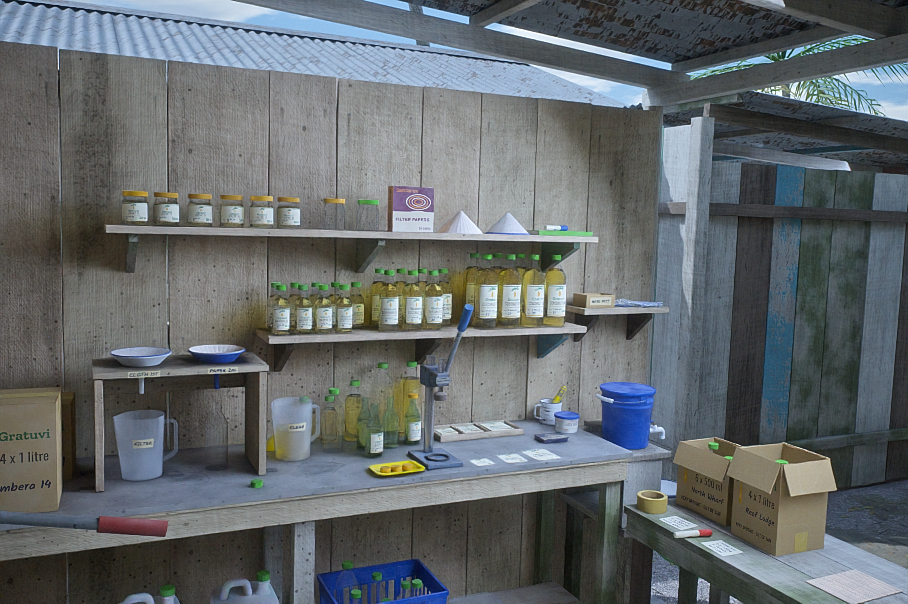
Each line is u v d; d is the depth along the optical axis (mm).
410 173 3006
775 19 2883
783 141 6228
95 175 2565
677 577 3960
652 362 5014
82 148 2542
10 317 2505
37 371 2551
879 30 2451
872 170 6743
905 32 2499
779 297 4951
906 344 5479
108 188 2584
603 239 3394
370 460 2690
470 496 2634
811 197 4980
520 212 3216
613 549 2930
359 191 2931
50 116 2496
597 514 3141
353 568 2930
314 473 2536
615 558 2938
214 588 2658
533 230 3035
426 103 3005
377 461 2681
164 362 2465
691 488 2852
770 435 5034
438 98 3023
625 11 2980
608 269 3419
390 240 2999
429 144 3027
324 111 2850
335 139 2876
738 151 6122
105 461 2594
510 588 3374
